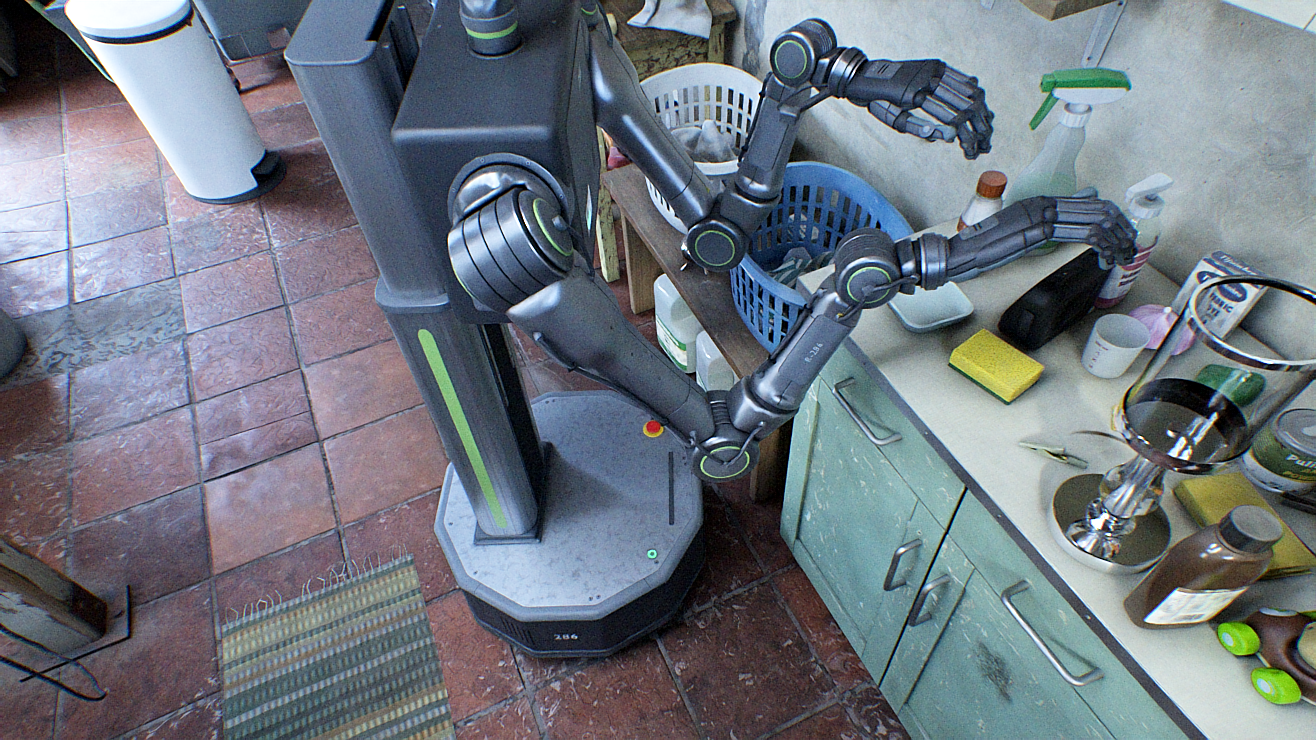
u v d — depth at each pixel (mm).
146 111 2629
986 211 1103
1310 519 927
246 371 2365
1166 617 826
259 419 2247
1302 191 993
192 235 2775
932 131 1024
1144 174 1160
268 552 1980
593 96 1217
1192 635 849
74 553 2012
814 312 981
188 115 2643
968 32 1367
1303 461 903
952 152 1503
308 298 2553
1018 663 1094
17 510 2102
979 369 1047
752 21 2009
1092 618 873
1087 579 891
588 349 912
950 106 1039
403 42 997
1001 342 1071
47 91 3376
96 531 2048
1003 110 1355
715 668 1737
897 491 1212
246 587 1924
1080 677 919
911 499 1181
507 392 1441
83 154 3099
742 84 1975
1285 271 1039
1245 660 833
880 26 1568
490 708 1714
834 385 1202
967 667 1233
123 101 3327
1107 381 1061
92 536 2039
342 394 2289
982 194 1092
